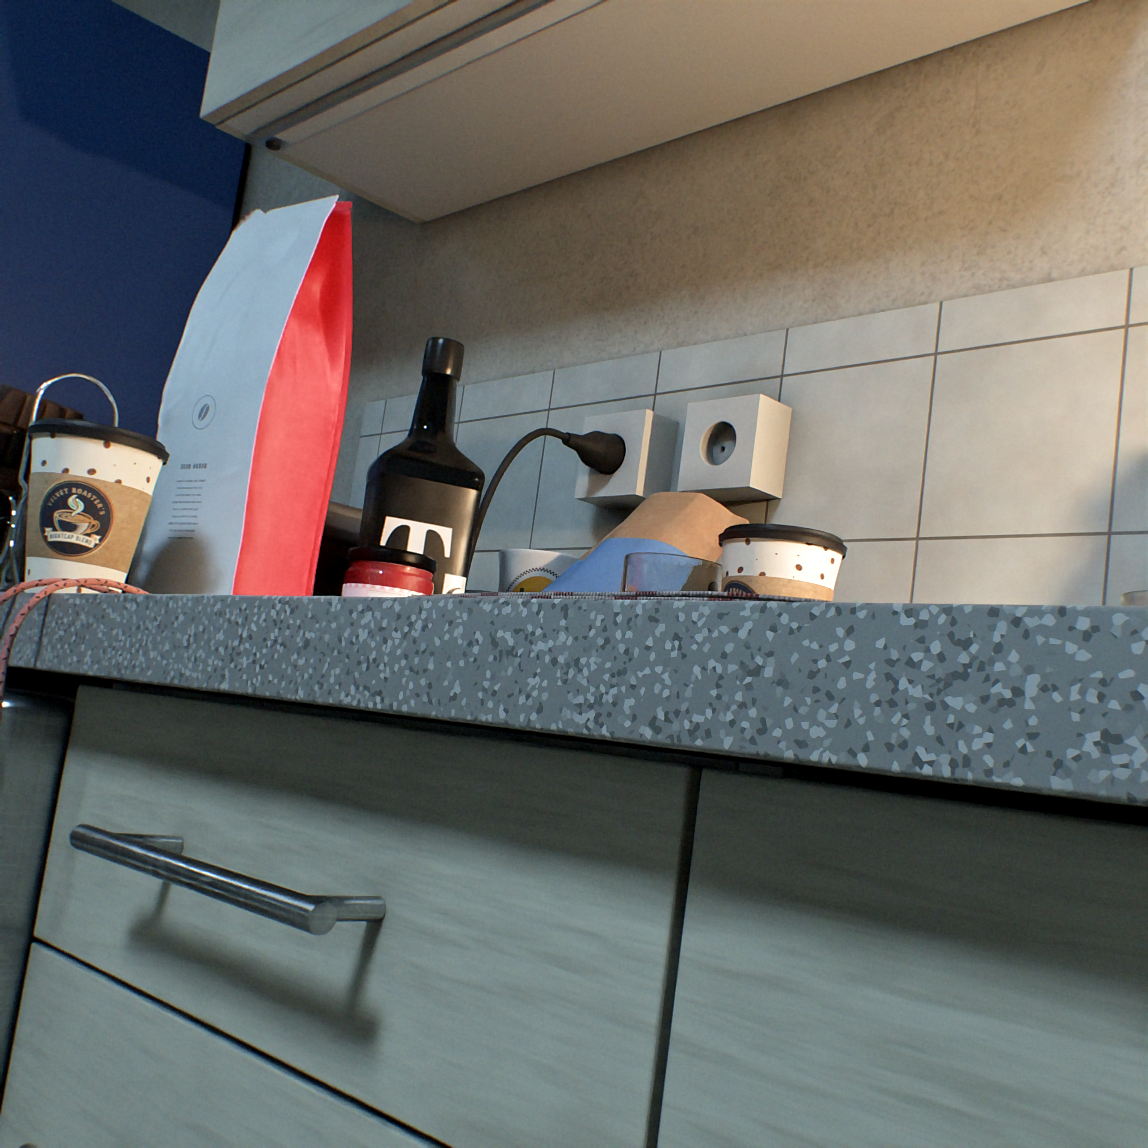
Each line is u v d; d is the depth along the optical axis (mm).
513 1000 419
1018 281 970
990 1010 305
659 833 388
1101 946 289
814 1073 335
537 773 431
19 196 1682
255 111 1328
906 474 1002
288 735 544
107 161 1765
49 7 1709
